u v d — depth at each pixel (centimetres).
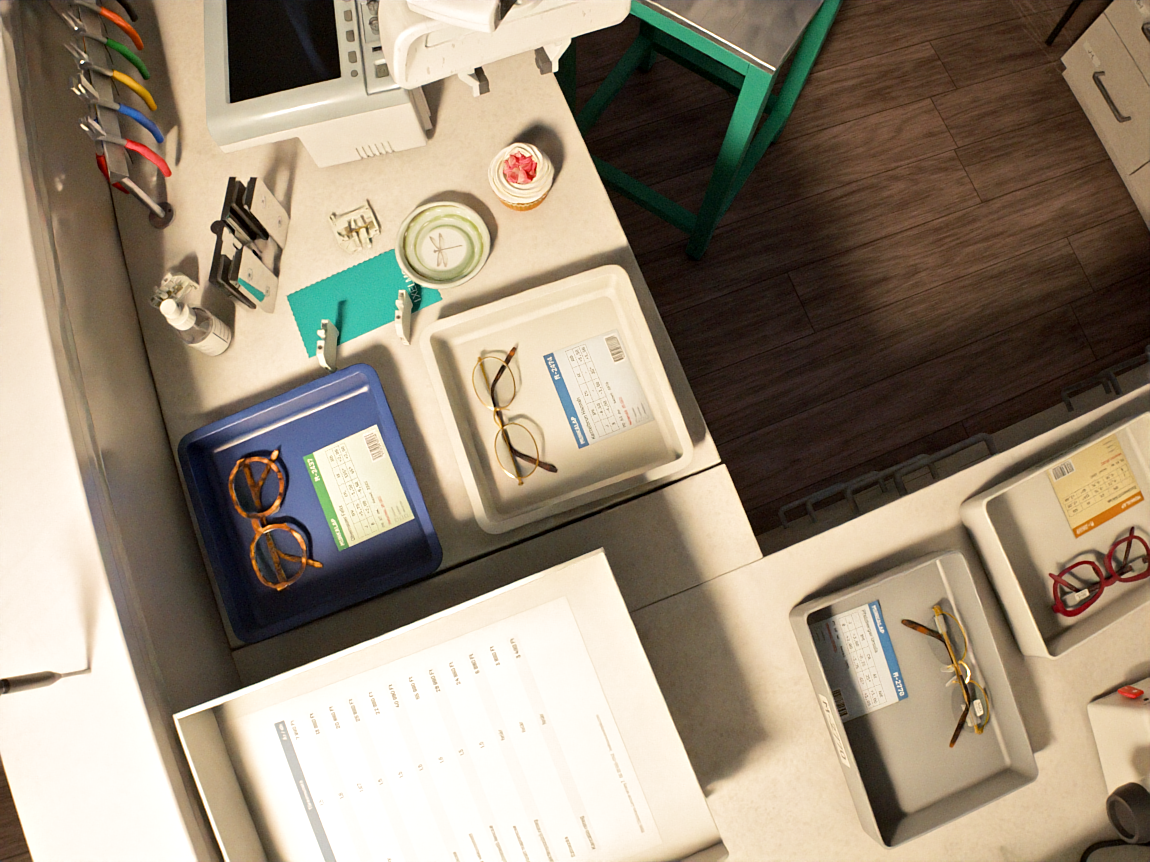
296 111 72.1
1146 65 155.8
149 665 57.0
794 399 172.1
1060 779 72.7
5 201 60.1
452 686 61.3
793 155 183.1
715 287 176.6
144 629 60.4
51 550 54.9
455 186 83.6
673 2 107.2
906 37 190.3
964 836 71.7
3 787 153.6
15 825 152.1
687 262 177.6
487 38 58.6
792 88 160.2
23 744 52.1
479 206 83.2
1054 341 175.5
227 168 83.9
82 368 65.3
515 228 82.8
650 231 178.9
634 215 179.6
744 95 114.5
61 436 56.5
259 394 79.2
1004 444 113.5
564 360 79.7
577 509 77.4
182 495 77.1
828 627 75.1
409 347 80.2
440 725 60.7
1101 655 75.1
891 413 171.8
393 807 59.5
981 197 182.1
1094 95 174.4
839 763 73.1
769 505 167.7
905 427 171.2
